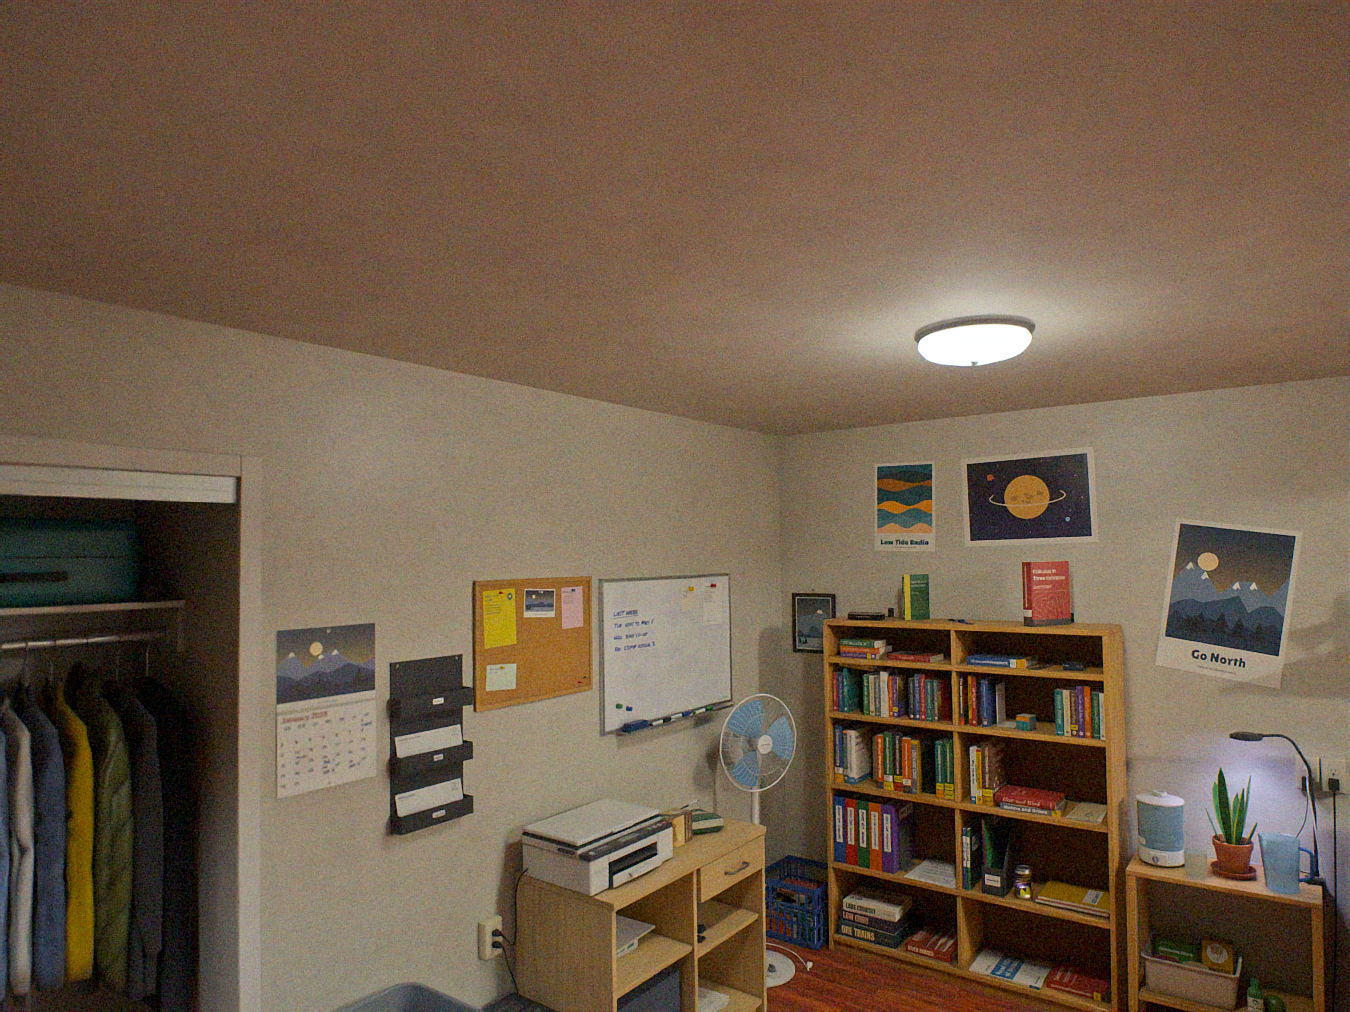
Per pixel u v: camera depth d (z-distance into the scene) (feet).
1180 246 5.498
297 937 7.355
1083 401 11.371
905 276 6.081
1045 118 3.838
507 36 3.180
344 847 7.761
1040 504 11.840
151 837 7.061
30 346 5.965
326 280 5.967
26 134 3.798
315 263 5.616
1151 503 10.996
